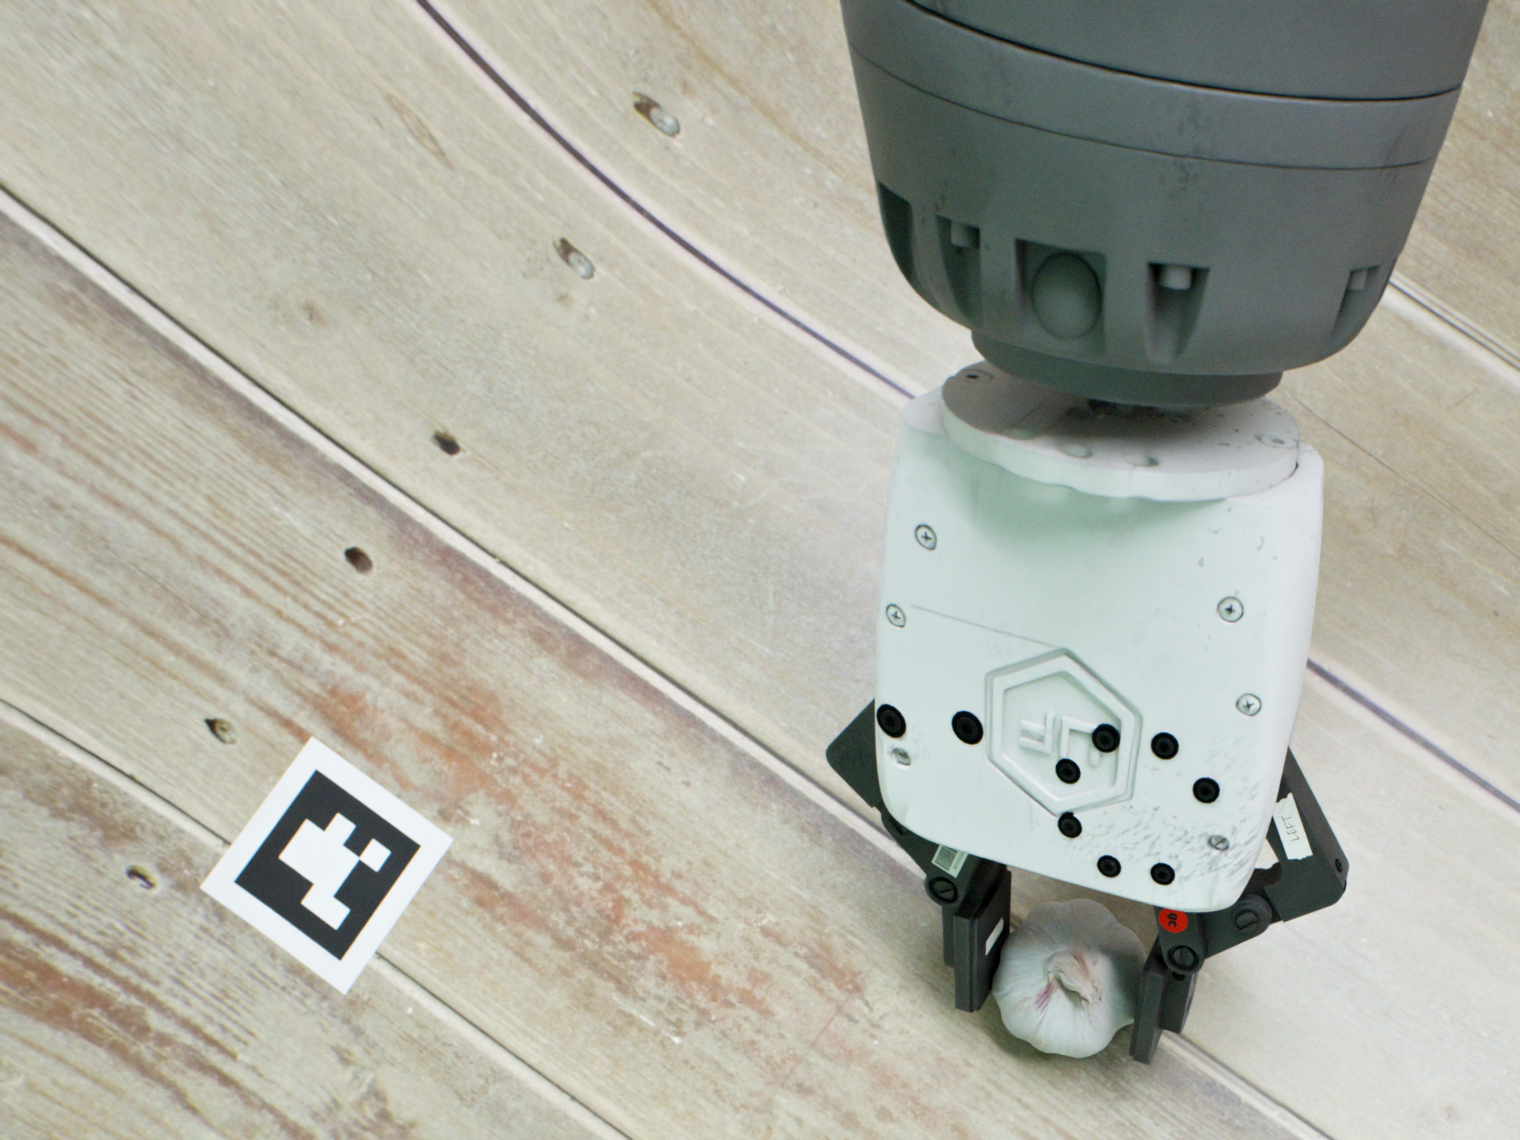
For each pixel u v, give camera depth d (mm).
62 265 382
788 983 374
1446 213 382
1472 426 380
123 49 384
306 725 378
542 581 379
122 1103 373
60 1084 373
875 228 383
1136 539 216
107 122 384
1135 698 240
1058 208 162
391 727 377
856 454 380
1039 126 155
